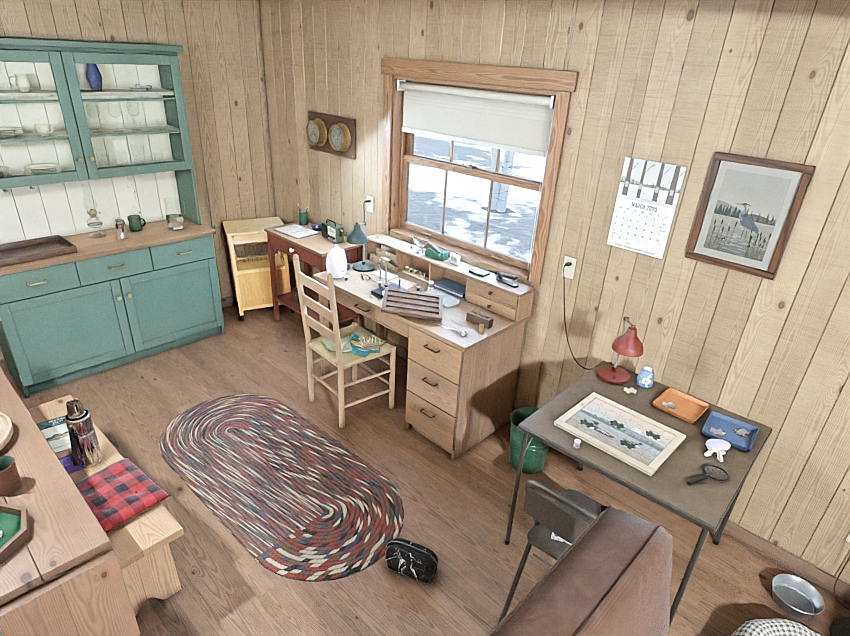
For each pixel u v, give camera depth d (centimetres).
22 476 182.6
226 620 219.7
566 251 288.6
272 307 481.9
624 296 273.3
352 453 313.0
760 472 252.4
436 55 309.1
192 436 319.3
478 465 310.1
